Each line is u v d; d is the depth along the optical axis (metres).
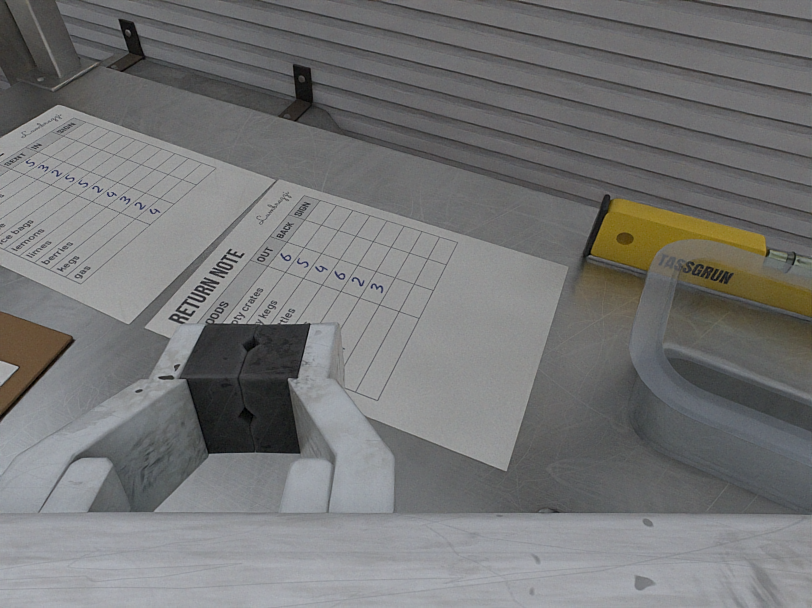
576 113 0.762
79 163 0.416
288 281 0.347
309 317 0.329
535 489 0.267
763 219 0.757
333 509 0.069
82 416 0.083
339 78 0.877
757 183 0.728
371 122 0.912
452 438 0.282
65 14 1.022
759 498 0.268
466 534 0.057
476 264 0.362
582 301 0.345
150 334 0.318
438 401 0.296
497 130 0.829
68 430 0.081
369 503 0.069
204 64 0.969
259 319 0.327
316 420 0.082
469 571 0.054
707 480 0.272
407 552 0.056
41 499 0.071
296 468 0.074
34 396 0.290
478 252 0.369
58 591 0.053
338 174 0.419
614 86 0.719
